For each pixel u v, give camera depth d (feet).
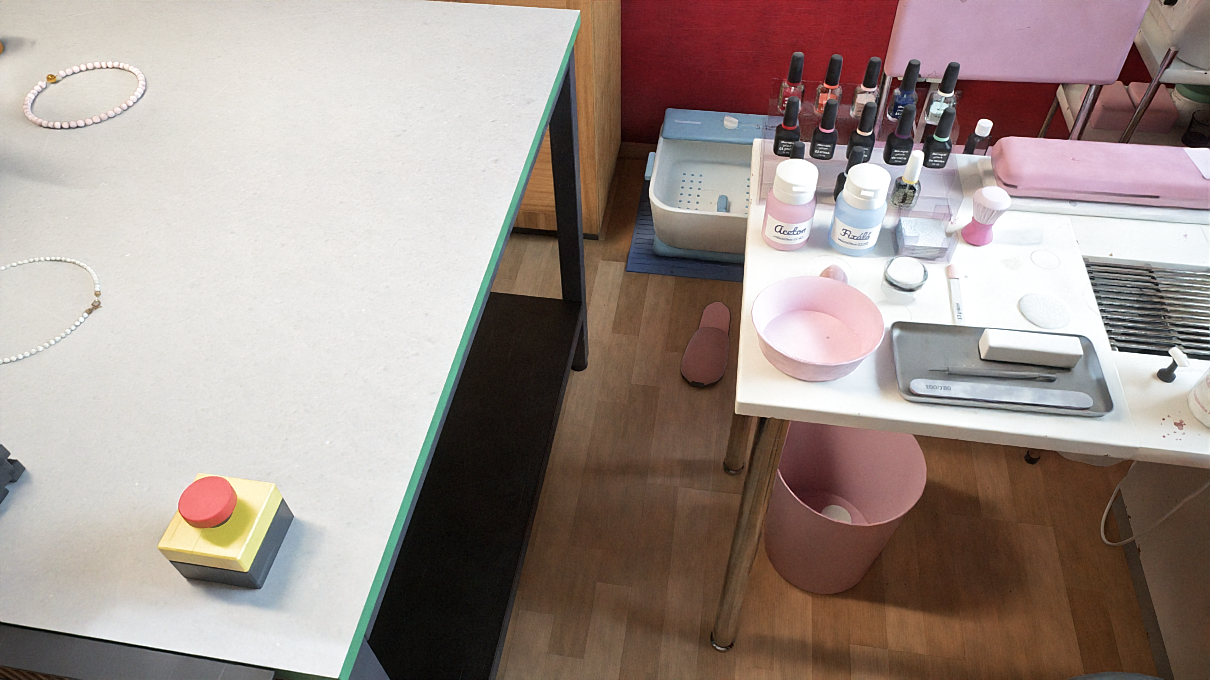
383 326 2.796
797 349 2.952
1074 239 3.313
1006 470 5.497
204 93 3.746
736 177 7.248
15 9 4.295
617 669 4.701
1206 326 3.010
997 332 2.877
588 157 6.210
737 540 3.797
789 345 2.965
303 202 3.230
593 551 5.177
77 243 3.101
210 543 2.087
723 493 5.427
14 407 2.604
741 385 2.868
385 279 2.943
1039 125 6.921
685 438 5.714
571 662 4.732
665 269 6.781
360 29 4.090
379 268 2.980
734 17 6.636
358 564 2.233
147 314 2.855
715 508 5.356
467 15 4.159
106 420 2.564
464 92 3.709
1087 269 3.205
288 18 4.176
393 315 2.828
